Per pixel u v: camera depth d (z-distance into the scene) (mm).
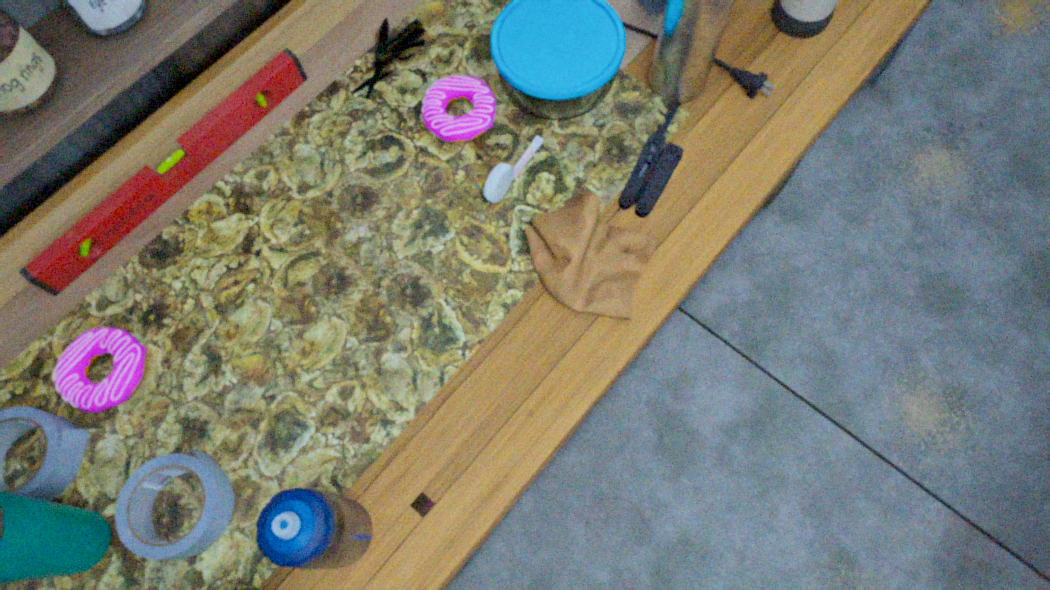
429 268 886
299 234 911
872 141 1941
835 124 1966
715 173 922
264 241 909
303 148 960
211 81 923
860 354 1719
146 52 741
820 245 1831
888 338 1732
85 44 748
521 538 1591
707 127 949
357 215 918
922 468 1615
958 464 1615
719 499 1606
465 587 1557
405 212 917
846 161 1921
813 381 1699
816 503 1595
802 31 984
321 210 923
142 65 743
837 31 1000
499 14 1035
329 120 976
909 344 1724
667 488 1619
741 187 913
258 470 800
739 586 1537
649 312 854
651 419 1680
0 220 877
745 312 1771
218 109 927
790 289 1789
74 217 888
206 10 763
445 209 917
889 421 1657
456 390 827
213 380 842
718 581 1542
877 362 1710
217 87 937
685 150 937
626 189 902
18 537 625
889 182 1892
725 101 963
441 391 827
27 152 704
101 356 859
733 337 1748
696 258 878
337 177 941
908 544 1556
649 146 924
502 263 885
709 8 800
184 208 933
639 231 895
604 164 933
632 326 848
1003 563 1535
